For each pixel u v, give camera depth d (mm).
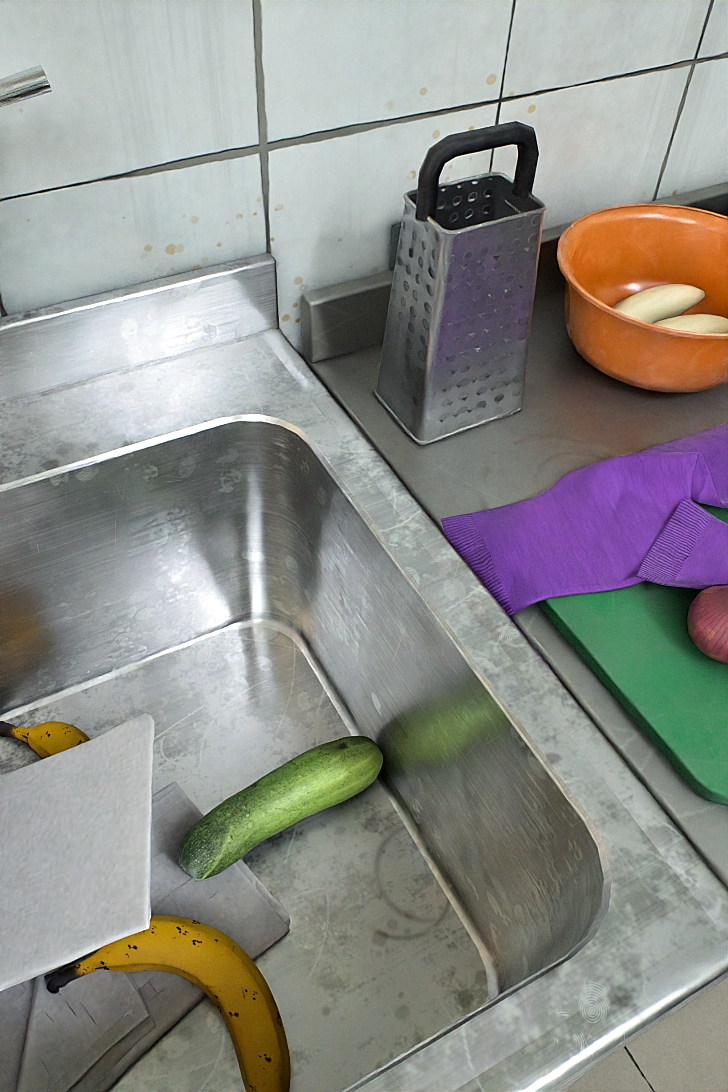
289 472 658
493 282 608
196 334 673
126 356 656
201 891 621
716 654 524
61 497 606
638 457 627
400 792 670
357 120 633
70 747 661
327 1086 550
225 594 754
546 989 384
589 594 572
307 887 632
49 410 631
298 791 638
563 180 765
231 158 607
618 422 707
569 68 689
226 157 604
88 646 714
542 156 736
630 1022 375
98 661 731
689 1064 1134
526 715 475
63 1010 561
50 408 632
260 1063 530
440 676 540
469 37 630
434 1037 373
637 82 731
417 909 624
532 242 601
